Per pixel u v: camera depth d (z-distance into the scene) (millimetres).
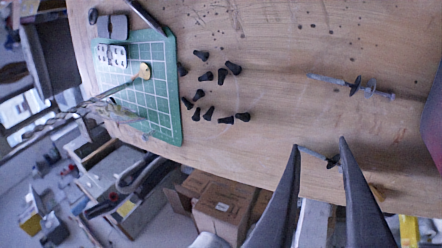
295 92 148
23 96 3061
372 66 99
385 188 132
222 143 222
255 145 199
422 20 58
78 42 294
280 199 124
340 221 1141
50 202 1535
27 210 1139
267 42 138
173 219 1506
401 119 100
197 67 186
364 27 89
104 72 280
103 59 249
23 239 998
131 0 169
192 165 277
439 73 60
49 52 720
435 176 90
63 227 1174
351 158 111
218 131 216
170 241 1292
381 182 133
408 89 87
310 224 481
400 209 127
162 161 1162
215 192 1126
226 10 139
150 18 172
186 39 174
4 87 1471
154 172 1145
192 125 233
